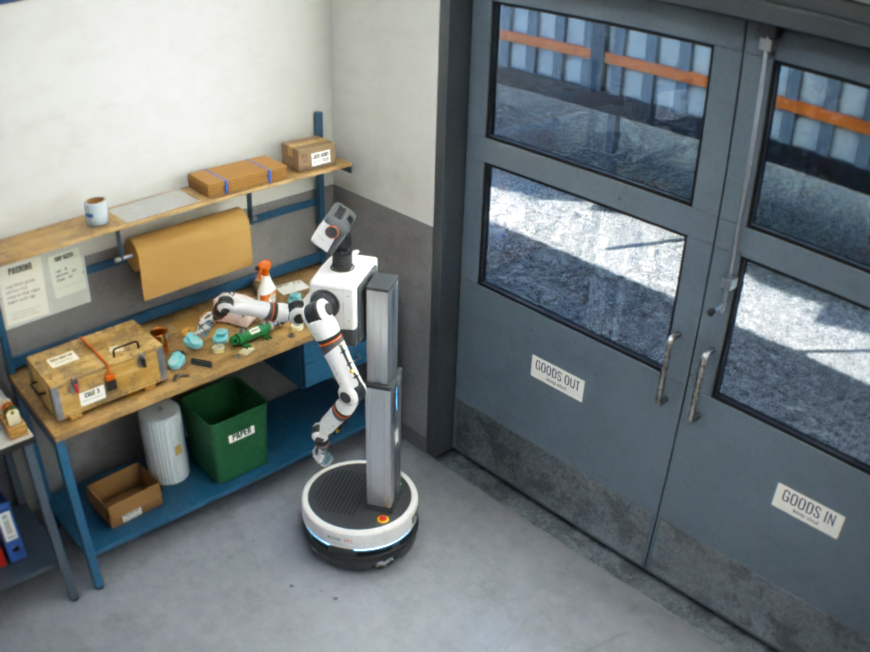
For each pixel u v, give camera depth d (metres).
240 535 3.912
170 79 3.528
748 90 2.693
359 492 3.834
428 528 4.011
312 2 3.871
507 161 3.622
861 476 2.794
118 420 3.992
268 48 3.809
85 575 3.599
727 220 2.923
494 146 3.650
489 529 4.015
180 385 3.438
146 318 3.854
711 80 2.785
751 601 3.336
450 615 3.525
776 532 3.149
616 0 2.956
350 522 3.656
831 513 2.929
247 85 3.811
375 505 3.717
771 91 2.637
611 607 3.571
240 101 3.819
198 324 3.573
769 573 3.228
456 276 4.069
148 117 3.526
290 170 3.938
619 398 3.570
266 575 3.691
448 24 3.437
